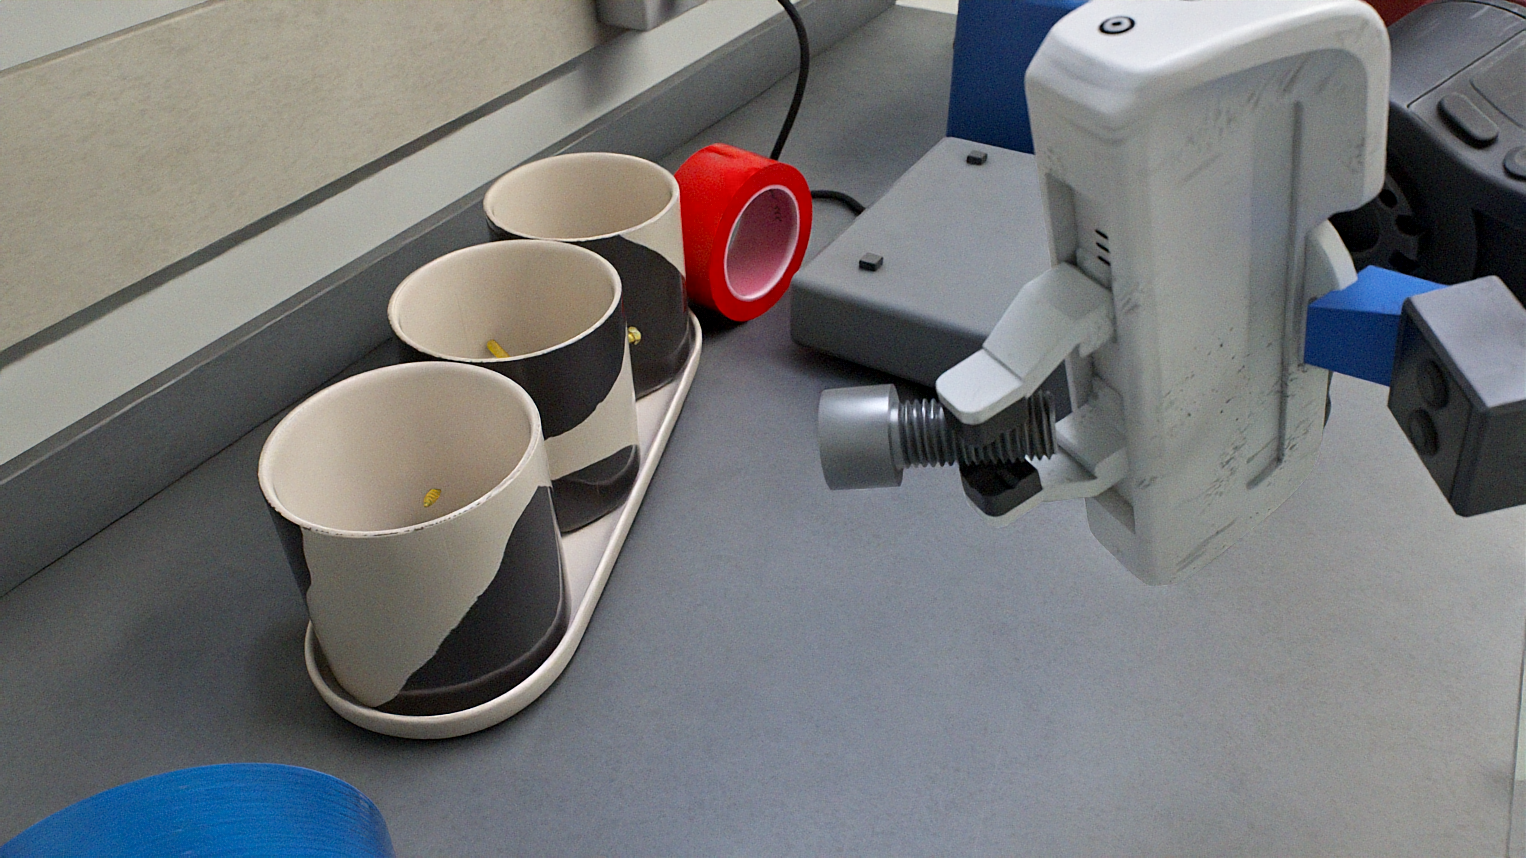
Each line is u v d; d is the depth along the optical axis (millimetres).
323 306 710
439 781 495
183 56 582
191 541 617
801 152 996
